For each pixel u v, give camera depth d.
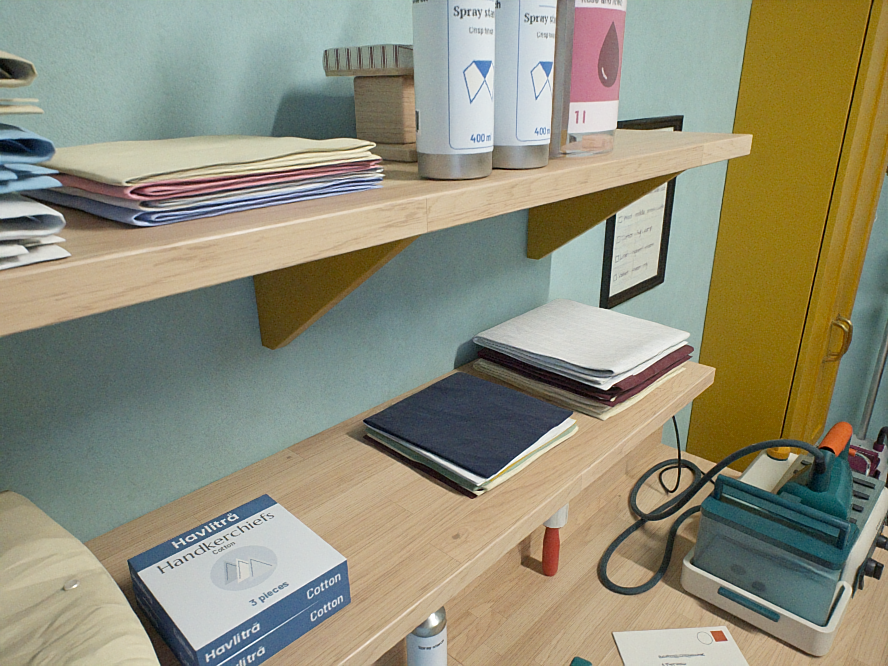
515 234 1.021
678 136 0.835
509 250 1.019
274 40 0.643
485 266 0.984
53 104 0.518
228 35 0.608
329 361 0.801
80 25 0.518
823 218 1.484
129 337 0.610
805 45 1.413
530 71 0.518
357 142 0.444
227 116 0.627
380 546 0.612
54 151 0.274
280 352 0.743
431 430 0.764
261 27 0.630
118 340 0.603
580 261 1.190
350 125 0.736
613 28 0.580
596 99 0.590
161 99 0.578
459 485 0.697
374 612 0.535
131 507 0.654
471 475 0.682
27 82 0.258
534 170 0.543
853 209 1.591
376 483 0.708
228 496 0.690
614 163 0.603
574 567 1.259
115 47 0.541
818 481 1.137
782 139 1.496
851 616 1.134
